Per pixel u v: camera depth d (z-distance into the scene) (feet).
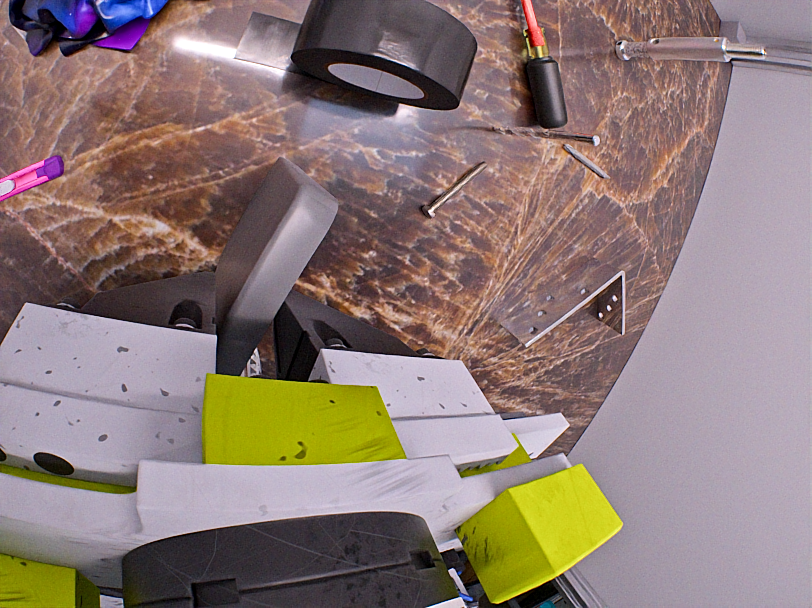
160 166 0.644
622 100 1.009
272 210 0.387
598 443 1.789
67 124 0.509
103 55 0.483
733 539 0.937
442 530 0.216
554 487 0.215
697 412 1.316
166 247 0.720
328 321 0.349
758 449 0.987
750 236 1.182
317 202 0.318
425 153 0.861
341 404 0.173
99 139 0.558
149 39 0.514
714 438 1.201
